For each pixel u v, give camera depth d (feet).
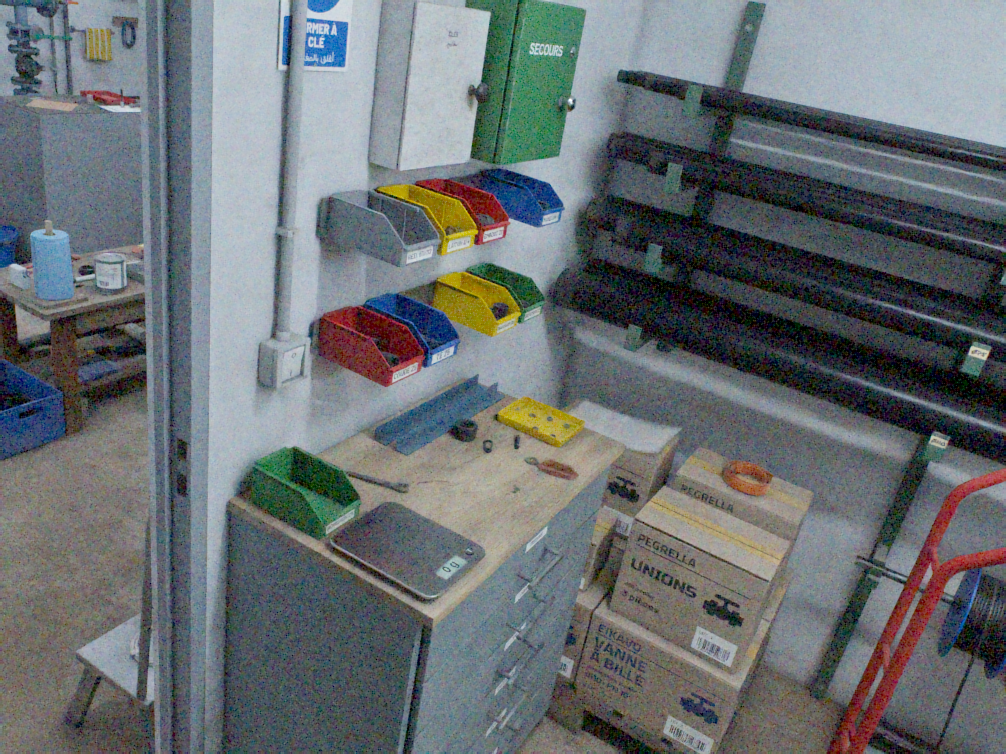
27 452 9.703
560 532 5.611
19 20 17.335
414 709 4.507
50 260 9.266
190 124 3.598
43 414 9.742
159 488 4.471
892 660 5.021
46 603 7.639
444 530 4.664
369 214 4.354
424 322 5.289
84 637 7.352
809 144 6.843
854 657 7.970
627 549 6.593
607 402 8.556
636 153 6.797
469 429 5.694
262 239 4.207
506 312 5.768
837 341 6.807
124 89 21.341
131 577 8.126
